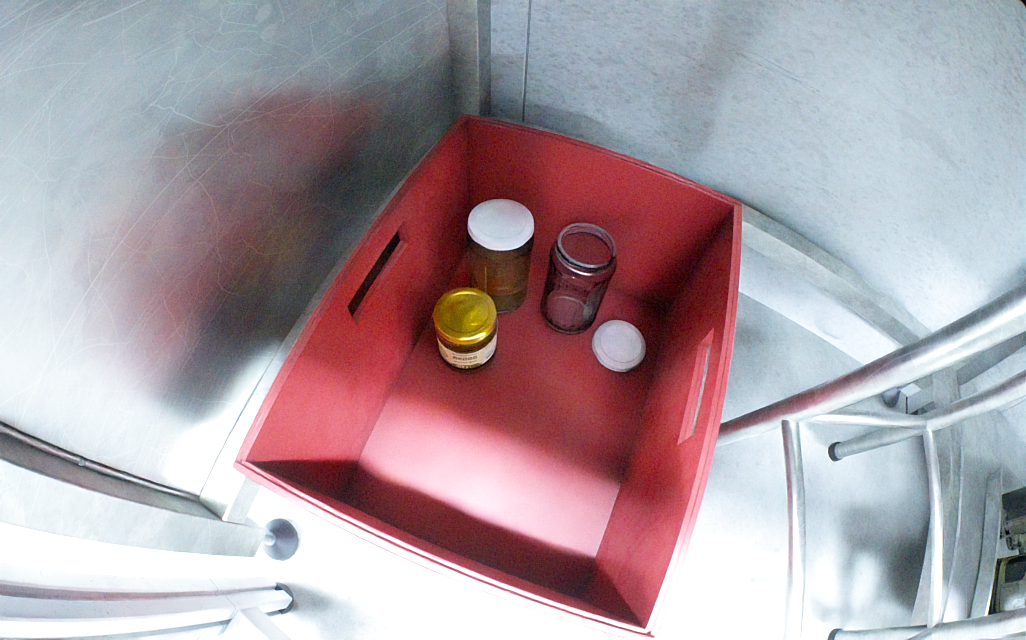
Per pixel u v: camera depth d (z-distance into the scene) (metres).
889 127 0.230
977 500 0.307
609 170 0.384
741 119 0.345
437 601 0.438
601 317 0.541
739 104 0.330
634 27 0.306
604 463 0.478
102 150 0.126
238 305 0.291
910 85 0.171
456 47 0.363
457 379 0.513
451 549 0.448
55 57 0.067
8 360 0.117
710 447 0.268
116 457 0.215
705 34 0.275
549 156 0.398
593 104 0.424
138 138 0.144
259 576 0.443
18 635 0.089
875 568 0.420
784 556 0.440
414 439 0.489
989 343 0.104
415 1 0.271
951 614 0.259
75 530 0.157
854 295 0.401
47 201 0.109
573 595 0.429
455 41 0.356
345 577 0.446
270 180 0.260
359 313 0.369
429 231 0.429
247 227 0.263
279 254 0.311
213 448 0.320
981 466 0.323
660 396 0.438
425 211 0.399
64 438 0.167
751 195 0.429
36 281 0.122
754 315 0.557
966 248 0.256
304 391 0.318
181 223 0.205
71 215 0.128
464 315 0.444
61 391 0.159
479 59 0.373
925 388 0.426
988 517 0.285
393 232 0.356
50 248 0.123
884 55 0.167
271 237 0.292
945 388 0.353
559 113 0.457
